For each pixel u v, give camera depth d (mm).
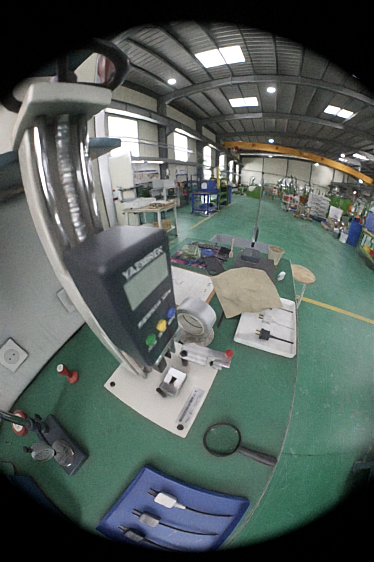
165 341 179
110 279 83
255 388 319
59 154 70
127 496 99
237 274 618
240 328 467
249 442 214
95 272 80
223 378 350
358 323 1204
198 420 268
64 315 382
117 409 277
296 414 703
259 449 195
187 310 379
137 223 3536
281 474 373
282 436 207
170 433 243
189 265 767
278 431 220
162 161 6195
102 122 266
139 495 107
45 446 99
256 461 173
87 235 131
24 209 194
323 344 1114
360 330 1121
